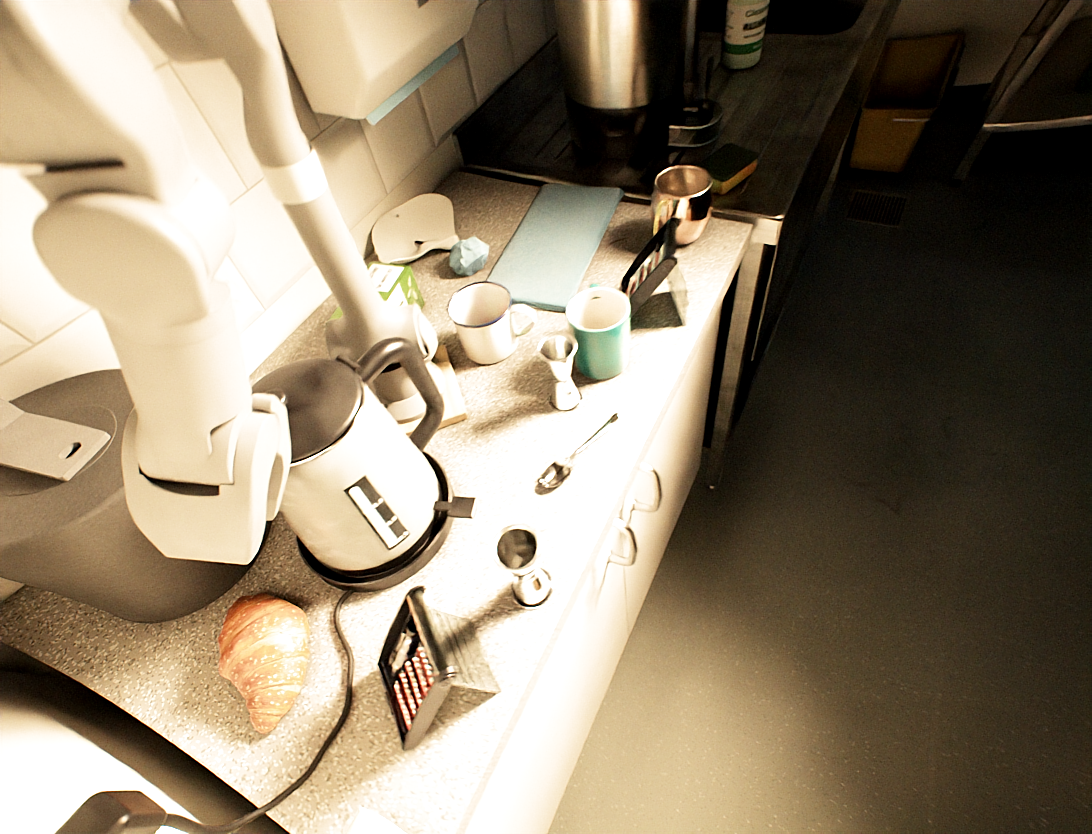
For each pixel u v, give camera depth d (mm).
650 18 931
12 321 627
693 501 1648
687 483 1423
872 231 2219
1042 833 1192
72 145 270
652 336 826
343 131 902
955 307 1944
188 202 312
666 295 871
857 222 2260
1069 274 1962
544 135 1210
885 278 2065
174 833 525
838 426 1732
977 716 1279
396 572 636
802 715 1306
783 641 1401
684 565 1542
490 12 1119
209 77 714
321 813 533
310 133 852
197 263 303
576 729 1066
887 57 2556
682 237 908
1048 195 2193
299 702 591
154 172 286
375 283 859
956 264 2059
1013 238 2094
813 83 1189
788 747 1274
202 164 733
